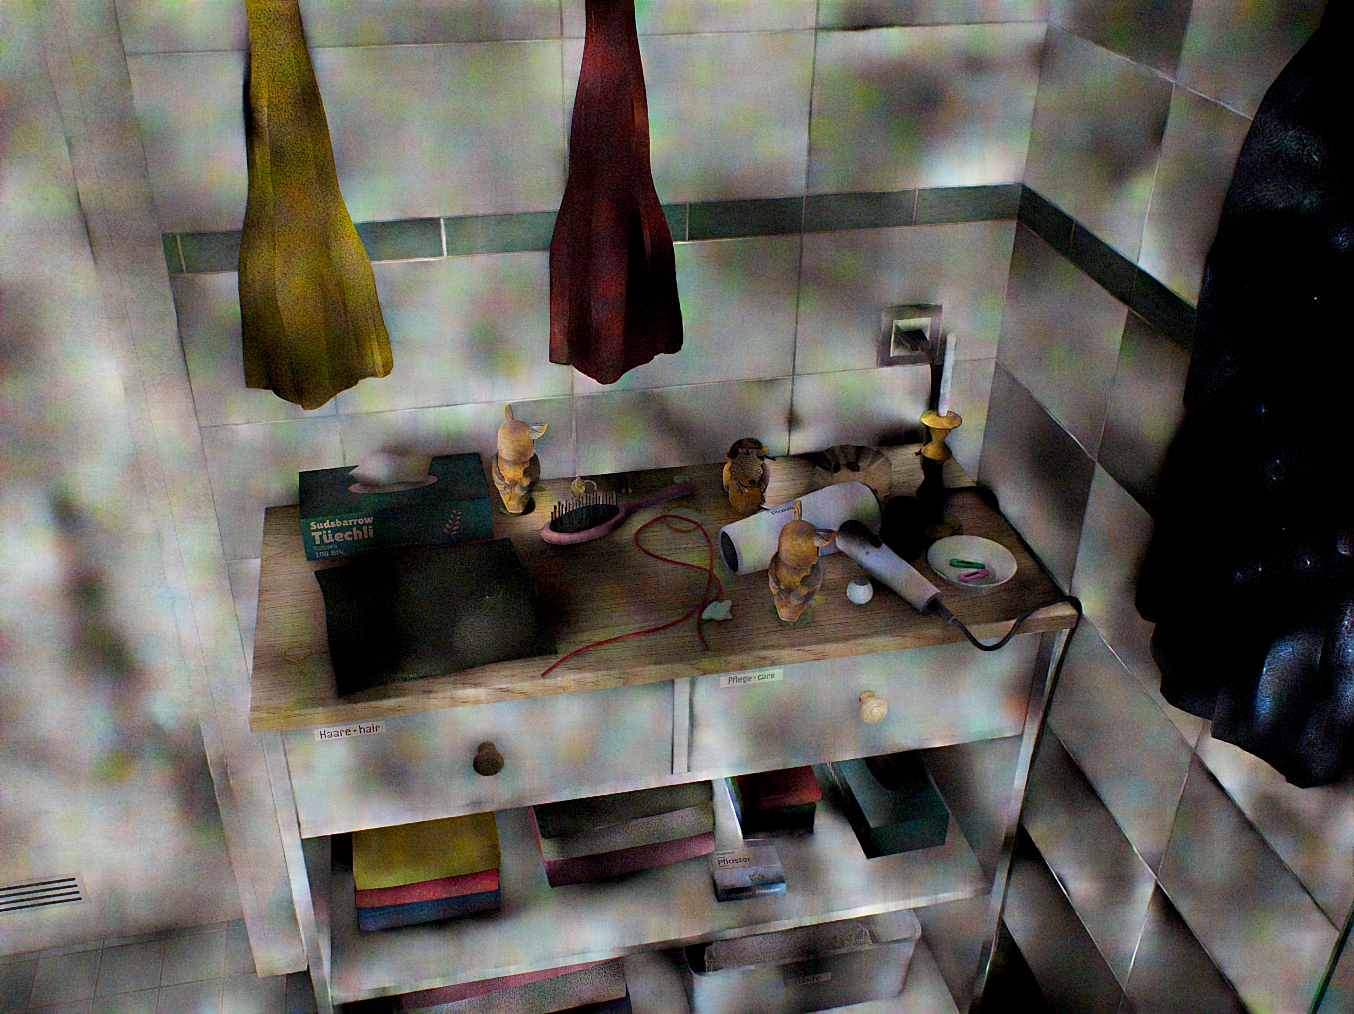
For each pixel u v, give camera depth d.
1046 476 1.738
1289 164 1.092
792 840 1.889
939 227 1.727
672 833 1.798
